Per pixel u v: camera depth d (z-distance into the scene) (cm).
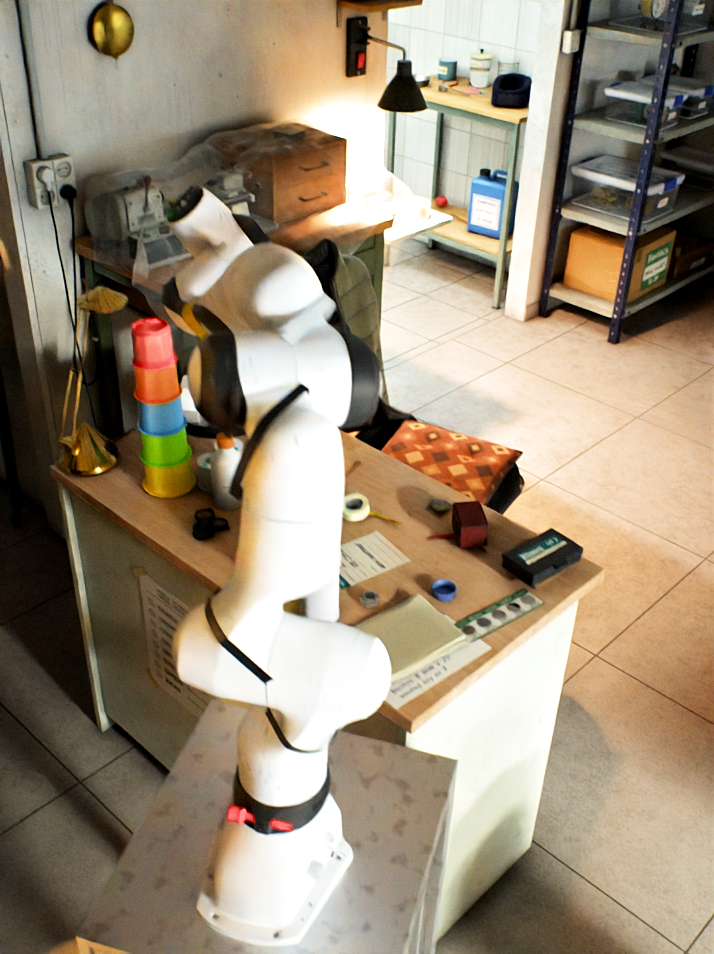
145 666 217.0
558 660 189.5
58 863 217.1
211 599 118.6
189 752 150.4
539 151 408.0
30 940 202.5
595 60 405.8
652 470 351.9
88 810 228.5
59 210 260.0
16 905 208.7
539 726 196.8
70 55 244.9
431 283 479.7
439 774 148.6
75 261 263.3
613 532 321.4
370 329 261.7
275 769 122.4
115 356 284.0
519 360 417.2
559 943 205.6
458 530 187.5
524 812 211.7
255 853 126.4
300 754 121.0
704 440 369.6
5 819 225.8
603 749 248.0
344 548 186.6
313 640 115.1
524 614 173.1
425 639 165.9
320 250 247.4
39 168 246.6
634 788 238.5
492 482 253.1
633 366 416.1
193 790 144.8
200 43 269.9
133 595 207.0
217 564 181.7
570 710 258.2
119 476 203.7
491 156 473.2
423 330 437.5
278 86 294.9
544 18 383.7
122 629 217.7
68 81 247.3
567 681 266.8
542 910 211.6
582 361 418.3
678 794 237.5
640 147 459.9
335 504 110.8
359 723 166.3
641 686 266.0
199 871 134.0
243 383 110.6
